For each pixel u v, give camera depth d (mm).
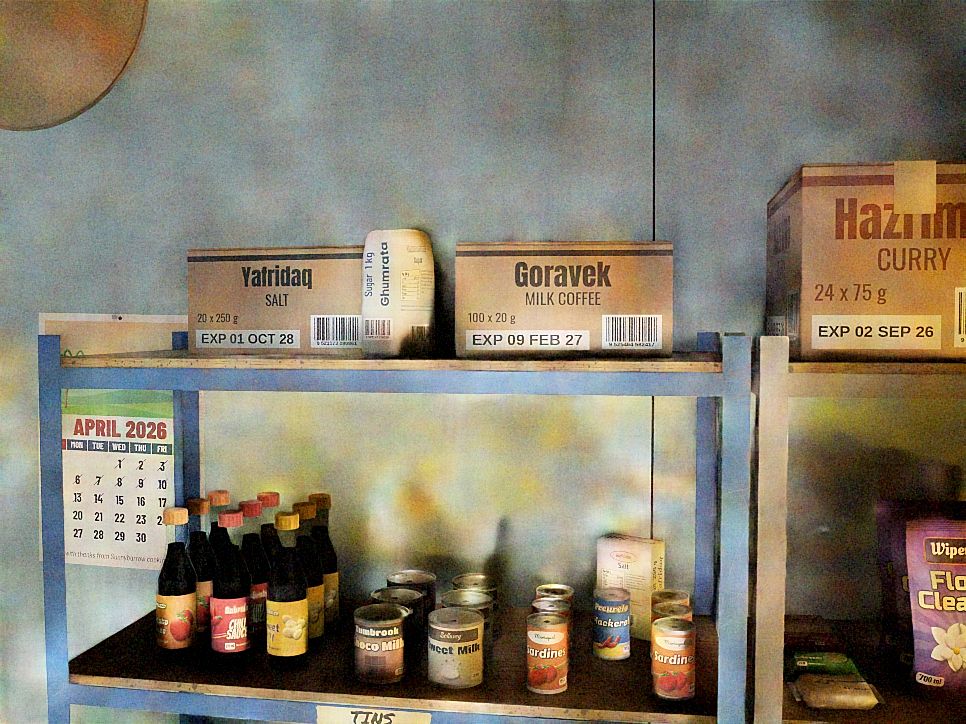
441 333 1546
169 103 1603
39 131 1642
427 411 1554
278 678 1211
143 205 1617
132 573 1645
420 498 1561
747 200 1464
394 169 1548
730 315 1474
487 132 1523
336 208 1565
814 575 1469
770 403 1067
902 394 1045
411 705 1148
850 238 1064
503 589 1545
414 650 1291
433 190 1540
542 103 1508
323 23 1557
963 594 1122
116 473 1638
